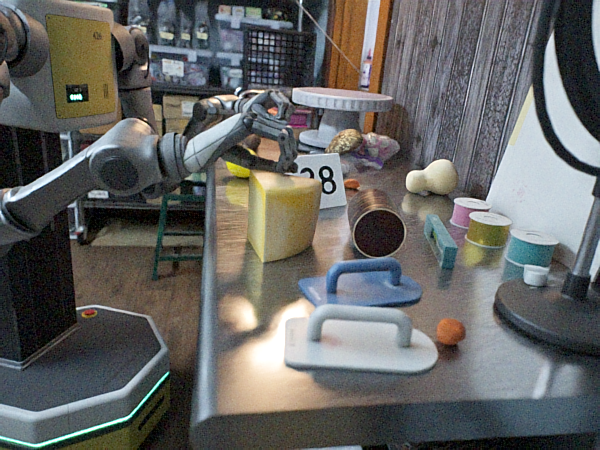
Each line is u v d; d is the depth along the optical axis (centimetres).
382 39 171.2
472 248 77.6
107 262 264.0
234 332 48.8
